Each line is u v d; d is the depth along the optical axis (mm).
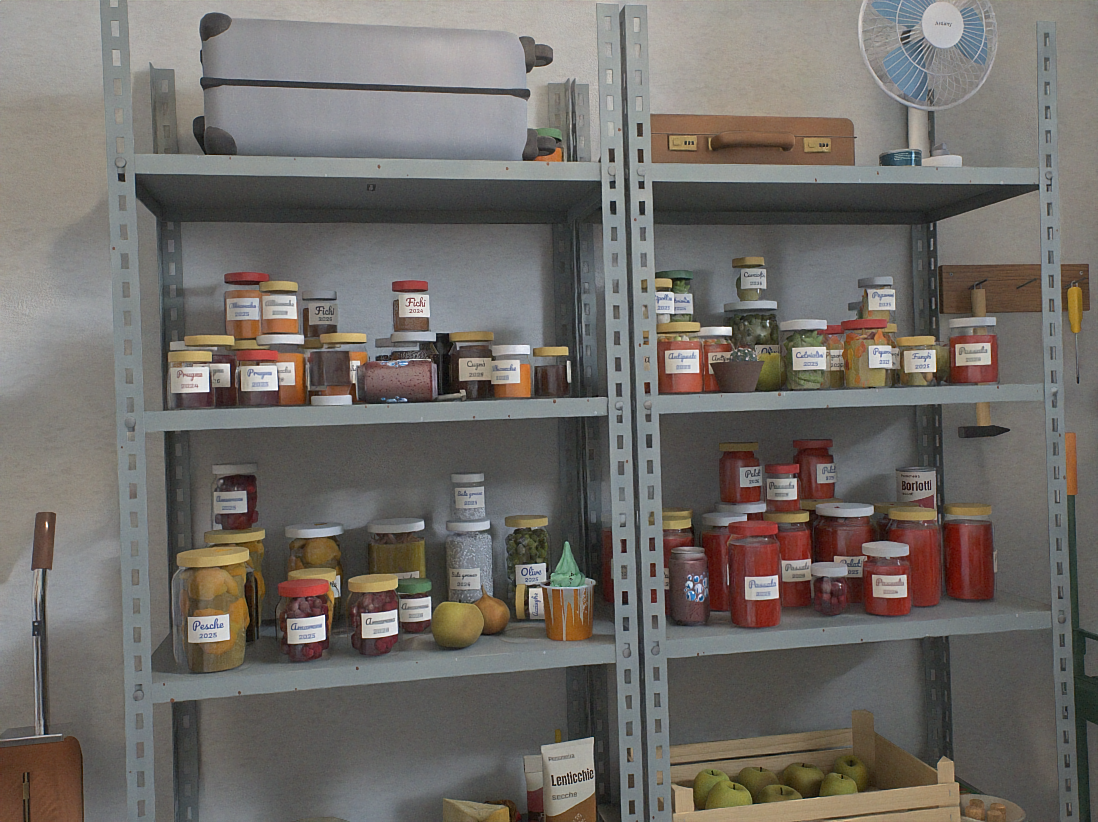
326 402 1485
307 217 1821
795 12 2028
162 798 1792
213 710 1808
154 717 1789
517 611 1698
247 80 1444
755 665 2011
